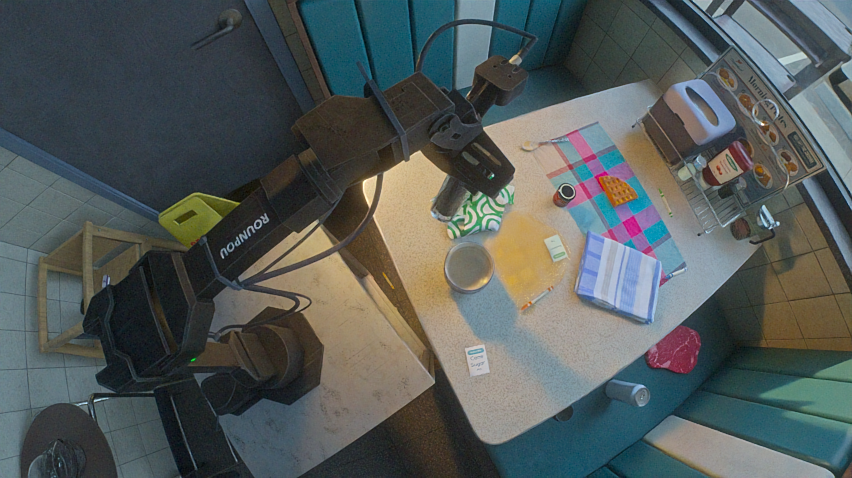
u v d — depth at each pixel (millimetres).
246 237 202
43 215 686
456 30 880
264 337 518
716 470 476
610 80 1075
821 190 503
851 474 242
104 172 753
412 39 861
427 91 214
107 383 159
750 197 622
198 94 756
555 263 667
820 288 531
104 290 184
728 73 563
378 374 577
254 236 202
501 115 1130
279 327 570
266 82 864
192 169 1008
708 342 863
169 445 1076
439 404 1259
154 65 590
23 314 647
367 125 206
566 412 769
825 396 409
